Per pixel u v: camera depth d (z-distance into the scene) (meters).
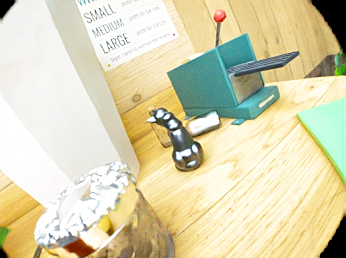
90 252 0.109
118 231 0.117
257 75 0.351
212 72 0.343
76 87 0.243
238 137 0.296
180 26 0.609
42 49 0.207
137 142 0.561
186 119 0.516
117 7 0.518
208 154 0.295
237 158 0.248
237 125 0.336
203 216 0.188
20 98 0.197
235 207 0.178
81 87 0.248
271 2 0.805
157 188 0.279
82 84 0.249
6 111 0.191
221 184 0.218
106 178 0.138
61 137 0.234
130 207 0.129
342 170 0.132
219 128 0.363
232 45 0.370
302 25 0.935
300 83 0.357
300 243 0.114
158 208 0.235
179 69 0.437
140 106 0.567
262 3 0.780
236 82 0.330
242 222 0.158
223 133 0.335
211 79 0.357
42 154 0.222
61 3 0.243
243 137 0.288
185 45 0.626
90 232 0.104
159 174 0.315
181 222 0.195
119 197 0.121
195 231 0.176
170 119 0.266
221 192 0.206
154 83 0.598
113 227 0.115
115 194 0.119
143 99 0.590
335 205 0.120
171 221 0.204
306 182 0.157
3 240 0.064
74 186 0.157
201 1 0.648
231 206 0.181
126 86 0.563
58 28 0.223
